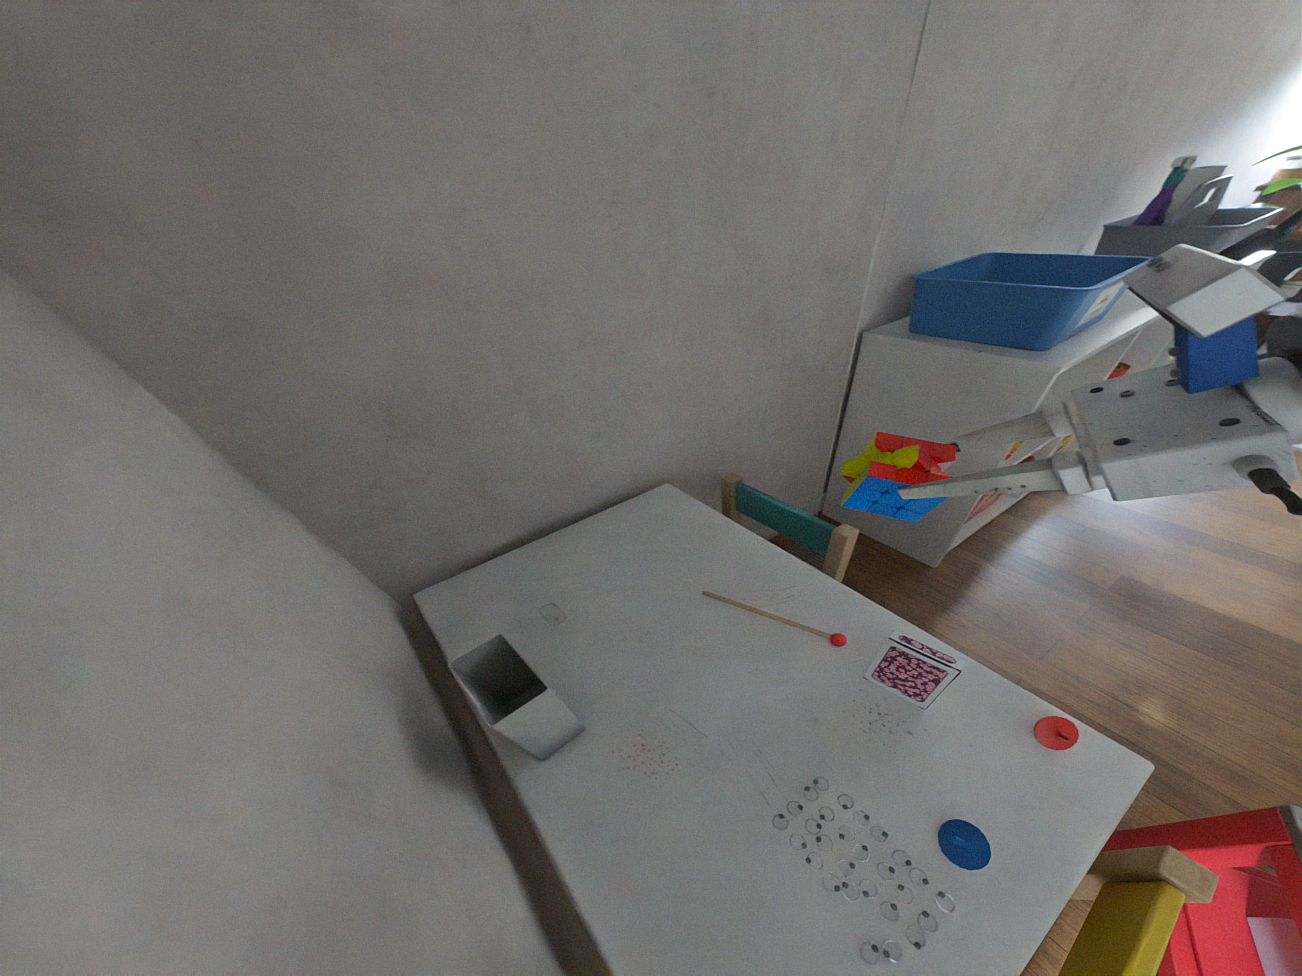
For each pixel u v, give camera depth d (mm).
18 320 303
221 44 328
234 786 199
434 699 547
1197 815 727
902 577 1186
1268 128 1664
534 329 581
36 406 258
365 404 523
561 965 362
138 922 135
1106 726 847
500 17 398
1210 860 505
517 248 514
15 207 320
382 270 458
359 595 567
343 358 484
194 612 257
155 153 340
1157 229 1096
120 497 269
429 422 577
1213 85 1221
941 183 848
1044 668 950
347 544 614
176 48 318
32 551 190
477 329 542
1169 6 913
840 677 514
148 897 141
